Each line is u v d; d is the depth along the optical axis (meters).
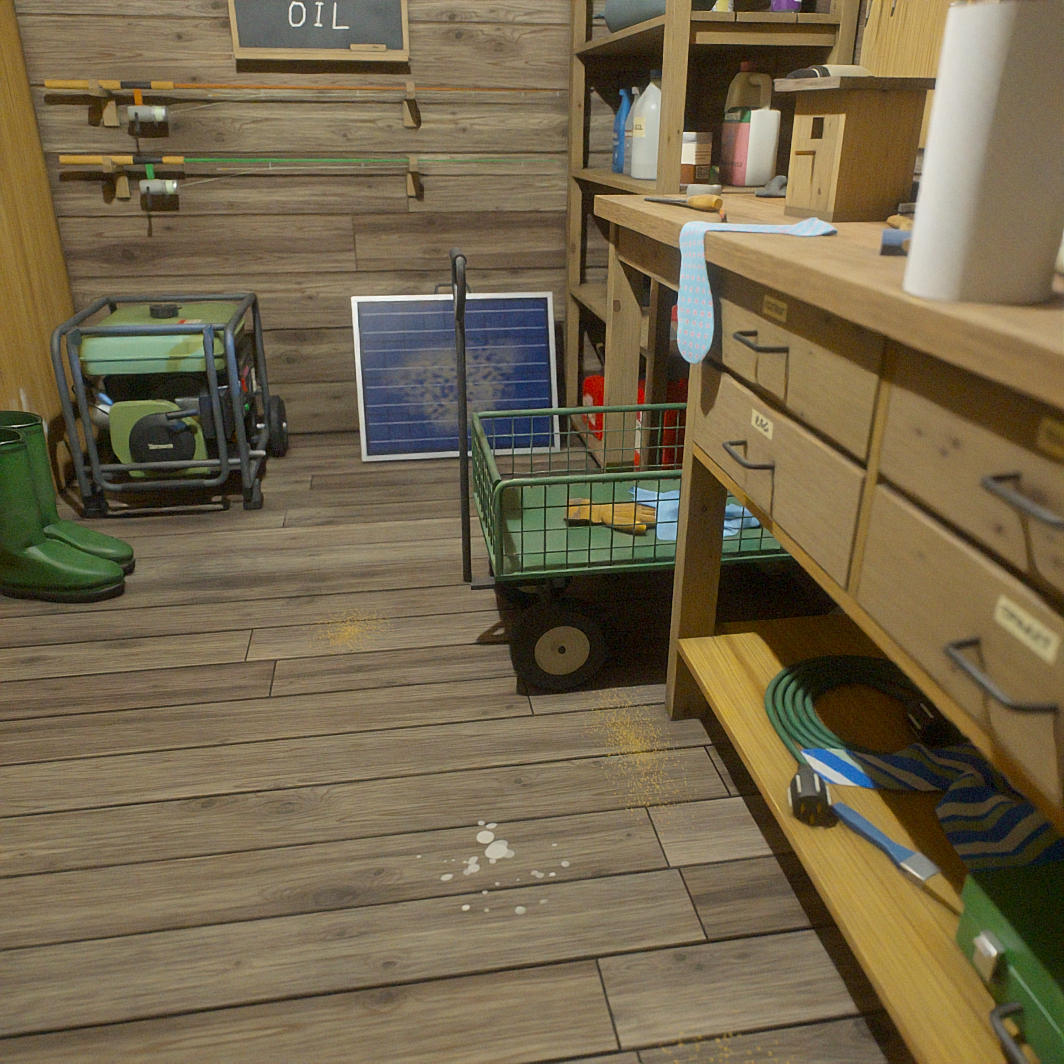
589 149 3.081
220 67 2.812
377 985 1.200
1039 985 0.903
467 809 1.507
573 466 3.013
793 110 2.314
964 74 0.745
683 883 1.362
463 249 3.147
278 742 1.668
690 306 1.357
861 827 1.197
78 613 2.103
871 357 0.930
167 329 2.449
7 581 2.145
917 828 1.215
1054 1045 0.887
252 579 2.260
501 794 1.541
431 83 2.924
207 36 2.774
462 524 1.841
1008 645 0.747
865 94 1.359
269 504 2.704
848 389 0.980
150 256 2.997
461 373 1.712
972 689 0.798
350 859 1.403
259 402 3.245
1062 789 0.695
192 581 2.249
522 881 1.364
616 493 2.037
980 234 0.769
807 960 1.237
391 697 1.799
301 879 1.366
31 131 2.741
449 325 3.037
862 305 0.889
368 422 3.017
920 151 1.788
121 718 1.733
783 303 1.125
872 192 1.426
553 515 1.921
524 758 1.628
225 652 1.950
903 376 0.874
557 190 3.120
